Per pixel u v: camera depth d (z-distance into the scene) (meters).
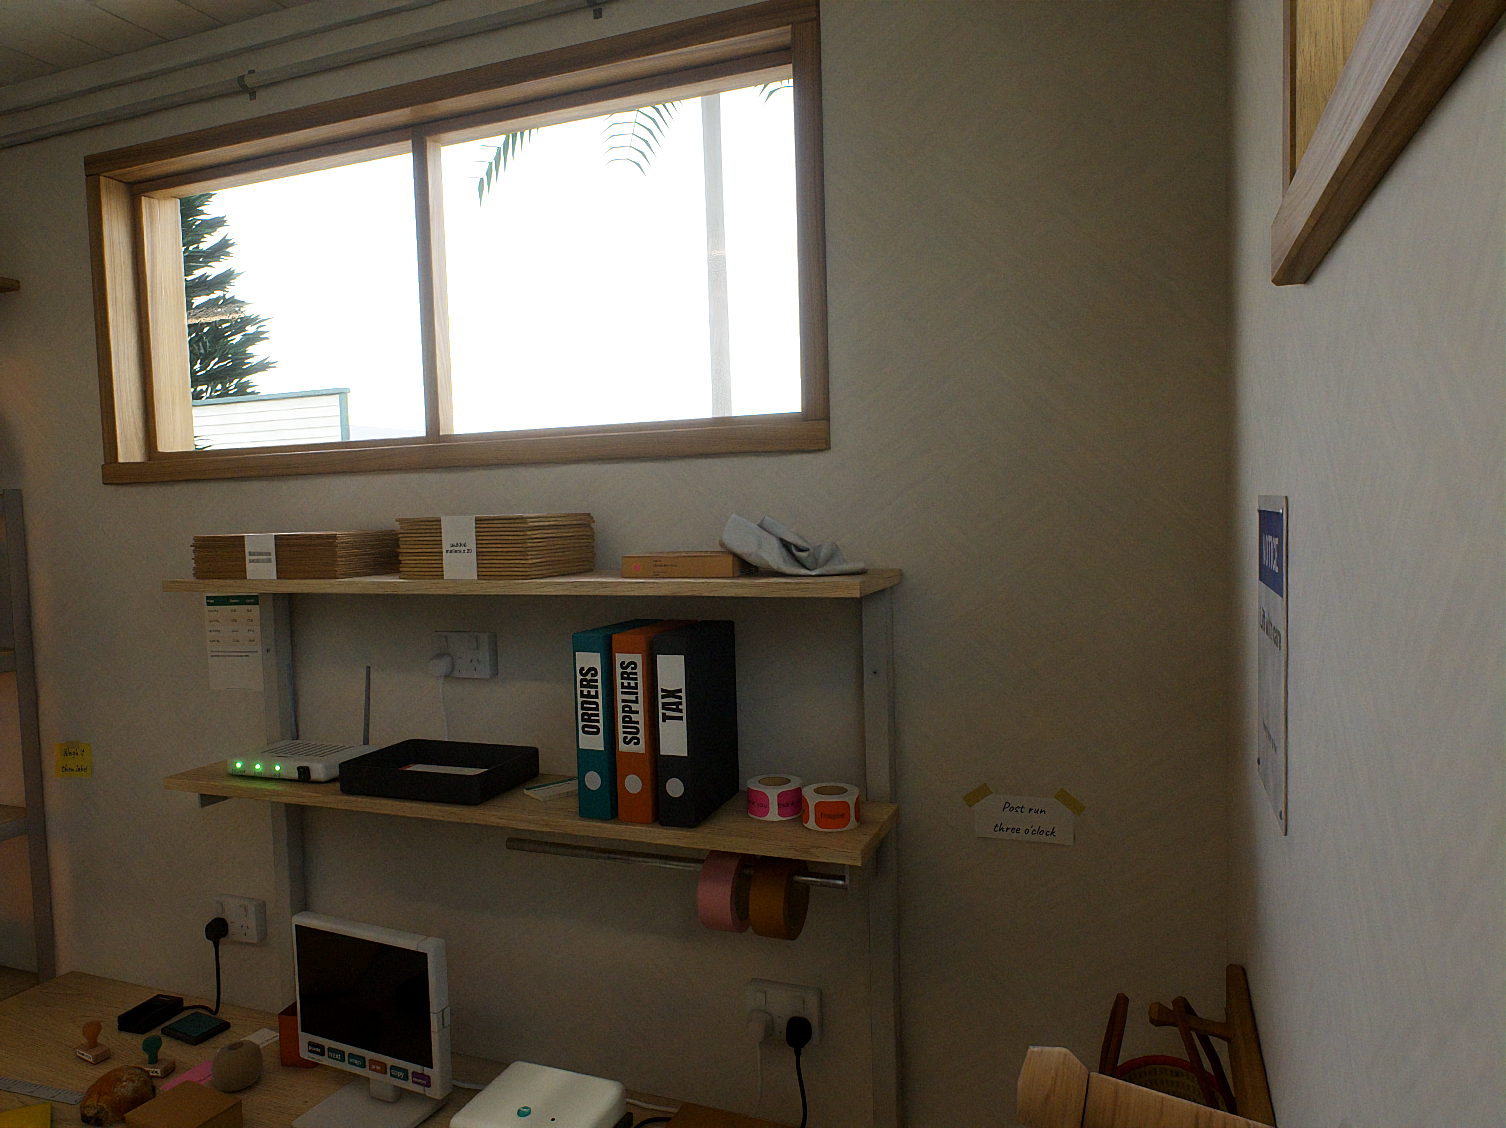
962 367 1.343
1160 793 1.286
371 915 1.787
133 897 2.014
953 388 1.349
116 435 1.932
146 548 1.936
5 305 2.040
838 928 1.461
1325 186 0.428
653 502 1.526
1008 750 1.353
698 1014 1.555
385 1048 1.519
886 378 1.381
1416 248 0.356
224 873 1.916
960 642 1.368
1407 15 0.292
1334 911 0.522
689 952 1.554
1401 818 0.381
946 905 1.399
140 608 1.953
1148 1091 0.165
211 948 1.942
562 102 1.601
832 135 1.387
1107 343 1.274
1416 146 0.355
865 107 1.368
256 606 1.839
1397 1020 0.389
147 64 1.814
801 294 1.406
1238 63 1.040
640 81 1.548
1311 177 0.465
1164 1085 1.136
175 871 1.965
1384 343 0.405
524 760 1.518
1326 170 0.426
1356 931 0.466
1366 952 0.445
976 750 1.369
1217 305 1.225
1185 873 1.281
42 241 1.987
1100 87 1.257
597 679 1.319
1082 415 1.291
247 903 1.863
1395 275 0.386
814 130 1.384
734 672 1.425
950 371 1.349
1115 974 1.321
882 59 1.355
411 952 1.482
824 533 1.429
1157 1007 0.984
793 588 1.218
